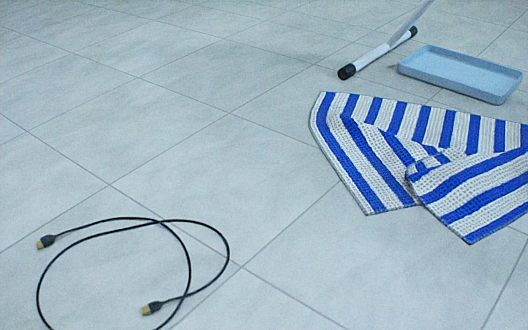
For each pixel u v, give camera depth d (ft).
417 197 2.526
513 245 2.254
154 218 2.509
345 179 2.701
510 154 2.737
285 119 3.264
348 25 4.689
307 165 2.837
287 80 3.736
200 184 2.726
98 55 4.320
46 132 3.256
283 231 2.402
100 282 2.166
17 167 2.929
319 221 2.451
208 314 2.013
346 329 1.929
